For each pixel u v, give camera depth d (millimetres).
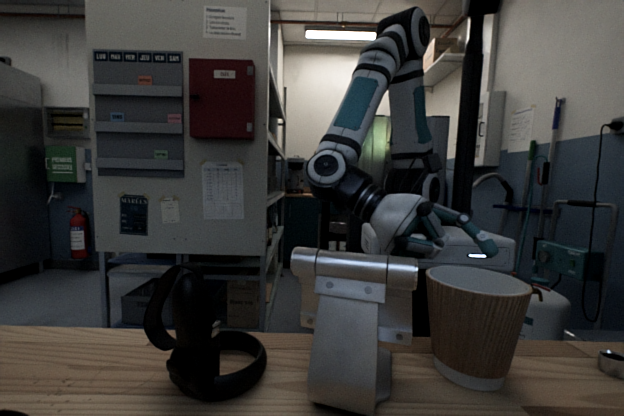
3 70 2566
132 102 1452
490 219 2323
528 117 1956
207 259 1649
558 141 1722
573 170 1621
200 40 1427
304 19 3020
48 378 307
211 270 2749
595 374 339
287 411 271
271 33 2913
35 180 2902
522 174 1997
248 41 1427
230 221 1516
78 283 2755
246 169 1489
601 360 344
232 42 1427
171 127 1451
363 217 451
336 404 258
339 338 265
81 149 2983
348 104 521
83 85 2967
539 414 276
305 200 3287
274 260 2682
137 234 1523
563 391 309
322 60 3606
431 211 399
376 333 258
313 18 2997
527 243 1936
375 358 252
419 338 408
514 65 2103
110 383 302
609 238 1277
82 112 2890
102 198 1505
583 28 1586
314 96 3649
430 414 273
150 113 1457
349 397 251
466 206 848
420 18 601
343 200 450
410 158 720
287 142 3706
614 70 1420
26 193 2811
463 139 836
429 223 399
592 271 1307
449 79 3047
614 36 1425
